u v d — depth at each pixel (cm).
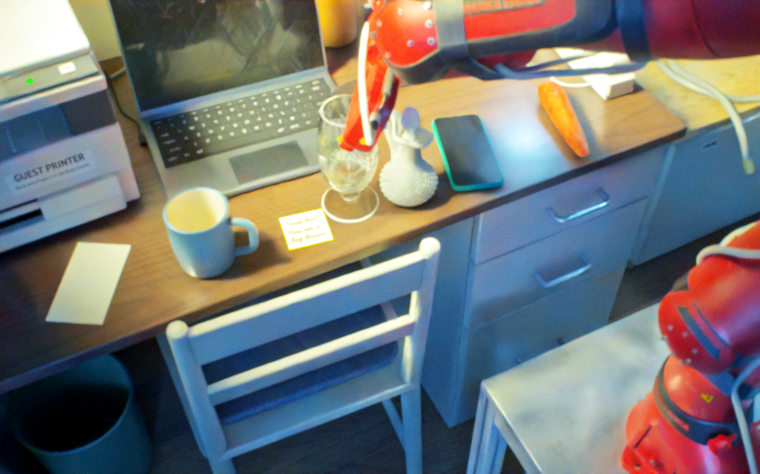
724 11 60.6
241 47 125.8
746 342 78.7
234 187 115.4
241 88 129.2
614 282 156.2
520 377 118.2
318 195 116.2
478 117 126.3
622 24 64.8
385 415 176.2
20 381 96.5
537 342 158.3
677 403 98.9
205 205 106.0
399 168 111.2
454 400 161.9
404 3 75.6
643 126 126.7
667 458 103.7
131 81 121.9
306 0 125.9
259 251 109.1
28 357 97.6
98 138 103.1
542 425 113.0
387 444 171.6
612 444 111.0
